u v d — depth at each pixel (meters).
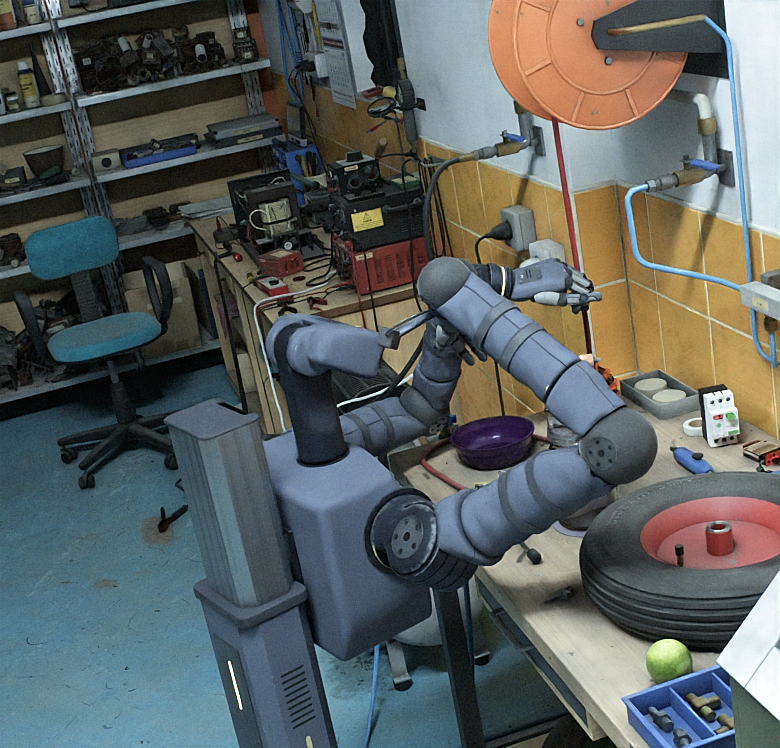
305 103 5.313
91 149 5.712
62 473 5.061
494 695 3.170
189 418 1.833
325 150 5.181
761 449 2.138
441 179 3.422
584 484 1.604
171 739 3.233
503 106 2.858
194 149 5.484
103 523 4.545
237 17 5.738
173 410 5.521
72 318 5.623
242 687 1.913
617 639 1.726
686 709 1.514
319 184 4.811
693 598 1.634
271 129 5.546
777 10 1.929
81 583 4.135
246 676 1.889
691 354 2.500
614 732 1.565
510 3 2.112
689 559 1.780
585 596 1.843
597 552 1.778
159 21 5.653
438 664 3.342
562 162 2.167
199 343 5.638
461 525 1.726
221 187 5.939
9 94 5.301
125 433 5.030
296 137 5.053
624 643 1.714
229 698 1.979
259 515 1.824
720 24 2.087
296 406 1.888
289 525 1.882
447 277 1.681
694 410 2.381
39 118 5.627
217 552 1.854
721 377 2.404
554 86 2.061
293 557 1.895
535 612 1.827
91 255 5.070
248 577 1.836
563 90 2.067
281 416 3.786
